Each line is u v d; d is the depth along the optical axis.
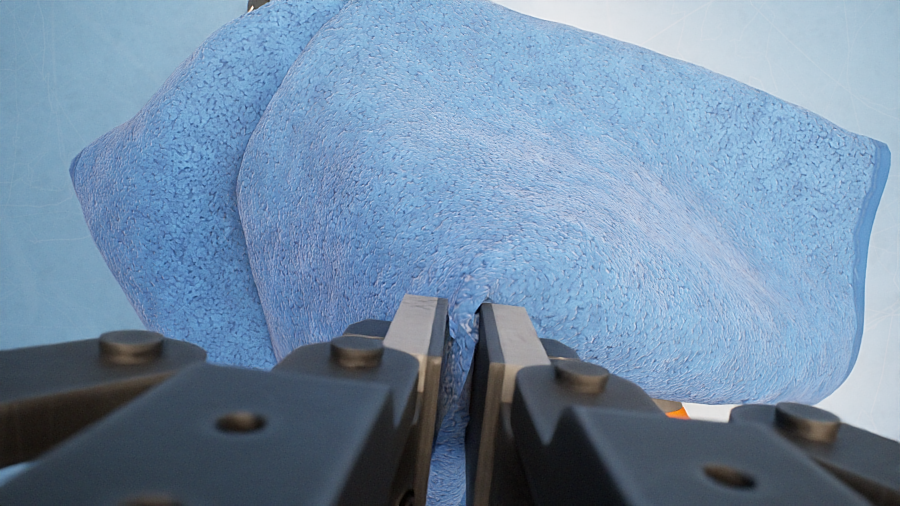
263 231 0.171
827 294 0.189
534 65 0.182
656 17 0.209
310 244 0.155
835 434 0.056
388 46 0.168
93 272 0.212
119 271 0.190
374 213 0.135
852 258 0.199
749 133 0.192
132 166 0.183
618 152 0.172
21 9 0.214
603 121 0.178
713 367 0.141
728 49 0.208
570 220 0.126
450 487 0.112
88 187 0.196
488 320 0.091
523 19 0.191
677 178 0.180
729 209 0.186
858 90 0.207
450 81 0.169
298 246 0.160
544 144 0.163
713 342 0.139
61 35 0.213
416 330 0.081
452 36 0.178
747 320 0.152
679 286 0.135
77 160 0.204
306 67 0.167
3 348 0.212
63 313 0.212
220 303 0.189
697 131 0.188
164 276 0.183
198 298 0.186
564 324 0.113
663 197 0.169
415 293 0.119
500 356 0.074
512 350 0.077
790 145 0.193
